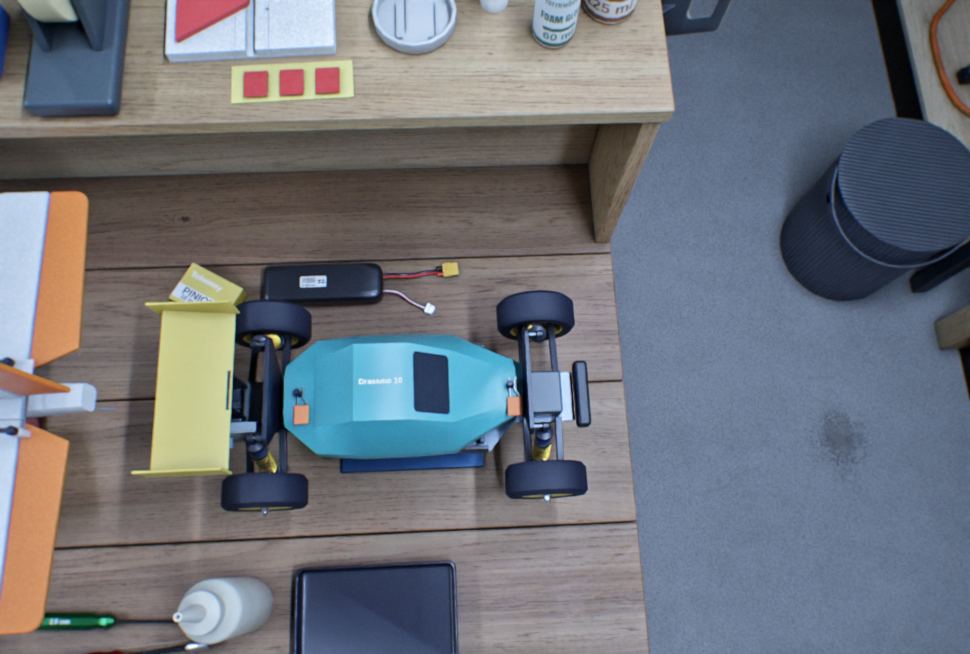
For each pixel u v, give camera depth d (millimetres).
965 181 1604
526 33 660
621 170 770
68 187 934
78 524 825
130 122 625
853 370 1840
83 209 683
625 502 848
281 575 817
